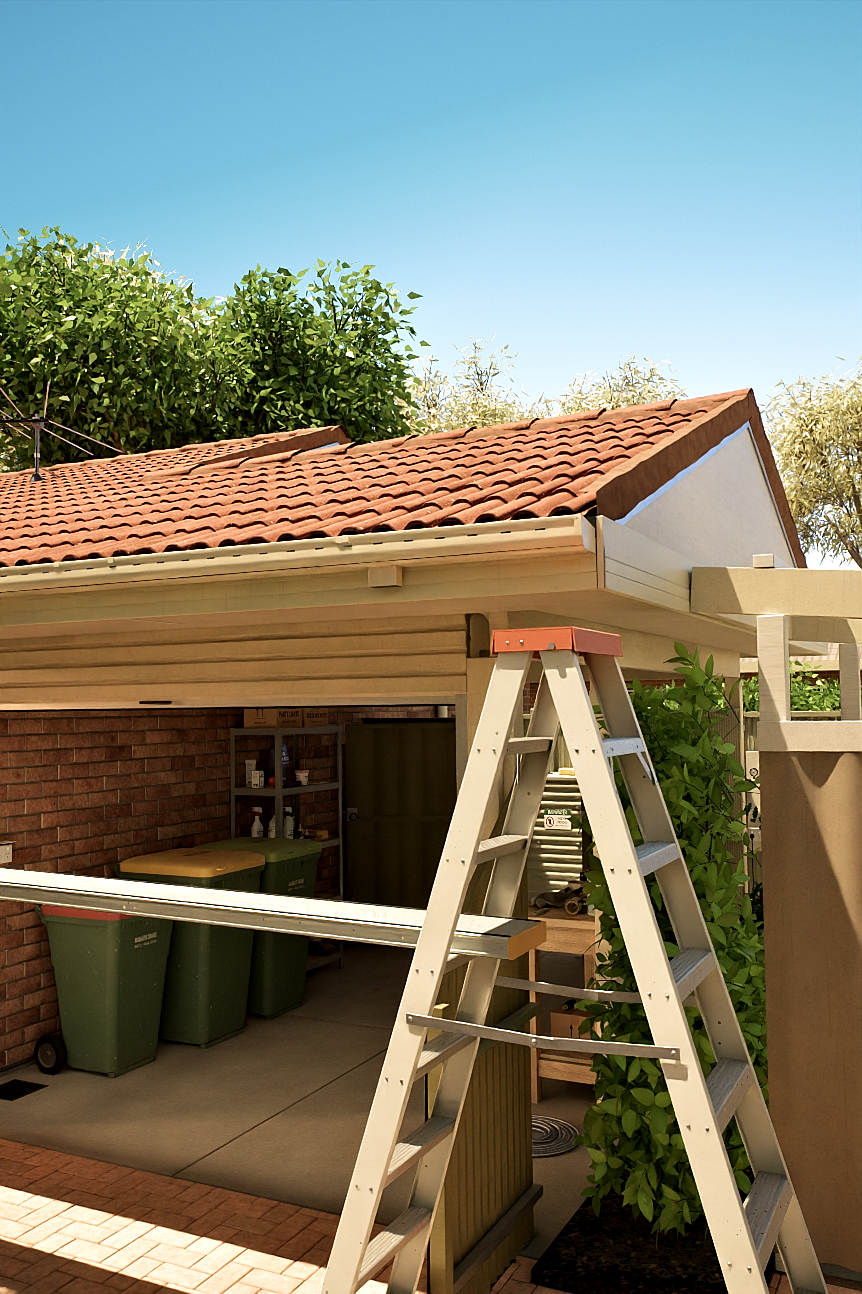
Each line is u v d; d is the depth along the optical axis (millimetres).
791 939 3614
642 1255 3641
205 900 3033
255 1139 4783
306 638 4277
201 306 16933
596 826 2390
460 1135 3328
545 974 7651
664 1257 3635
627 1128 3566
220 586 3561
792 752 3638
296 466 6055
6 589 3845
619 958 3685
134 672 4658
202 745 7227
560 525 2924
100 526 4571
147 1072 5689
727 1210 2205
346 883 8818
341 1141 4748
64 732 6149
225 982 6184
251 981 6639
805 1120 3575
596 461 3959
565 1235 3795
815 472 40852
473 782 2529
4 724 5759
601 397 42609
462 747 3980
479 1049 3358
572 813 9391
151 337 16329
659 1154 3602
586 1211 3972
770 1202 2426
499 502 3392
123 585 3645
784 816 3641
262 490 5008
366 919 2779
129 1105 5217
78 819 6209
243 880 6287
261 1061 5842
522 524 2969
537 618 4154
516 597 3408
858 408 36343
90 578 3662
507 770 3870
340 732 8000
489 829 3836
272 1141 4758
